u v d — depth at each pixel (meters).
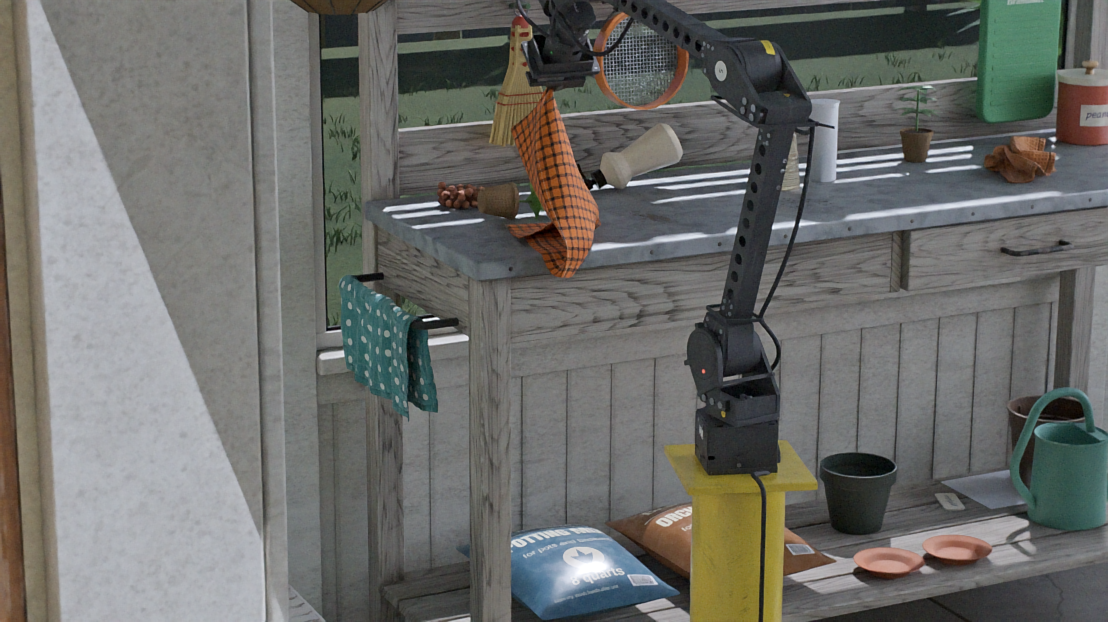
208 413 1.494
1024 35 4.333
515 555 3.931
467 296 3.577
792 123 3.004
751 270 3.107
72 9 1.394
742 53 3.021
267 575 1.577
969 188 3.973
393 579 4.060
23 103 1.413
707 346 3.152
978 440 4.681
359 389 4.038
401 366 3.621
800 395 4.462
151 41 1.420
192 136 1.445
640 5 3.231
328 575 4.104
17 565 1.494
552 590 3.821
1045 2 4.336
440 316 3.683
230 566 1.526
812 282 3.777
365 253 3.927
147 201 1.442
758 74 3.029
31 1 1.382
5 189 1.437
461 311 3.605
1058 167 4.139
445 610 3.940
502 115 3.895
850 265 3.803
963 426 4.656
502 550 3.632
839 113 4.253
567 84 3.485
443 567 4.127
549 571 3.863
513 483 4.226
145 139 1.433
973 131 4.395
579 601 3.808
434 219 3.741
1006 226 3.903
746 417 3.141
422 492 4.148
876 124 4.294
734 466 3.152
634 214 3.777
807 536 4.278
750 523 3.155
